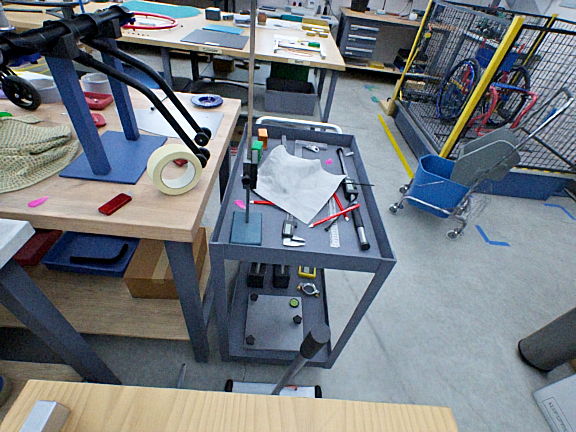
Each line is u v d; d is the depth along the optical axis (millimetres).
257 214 772
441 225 2135
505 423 1204
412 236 2007
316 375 1259
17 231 546
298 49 2093
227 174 1302
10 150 674
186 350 1274
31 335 1246
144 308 1158
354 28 4040
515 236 2140
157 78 663
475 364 1378
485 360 1399
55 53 506
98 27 598
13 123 765
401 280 1706
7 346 1203
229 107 1086
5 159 634
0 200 599
